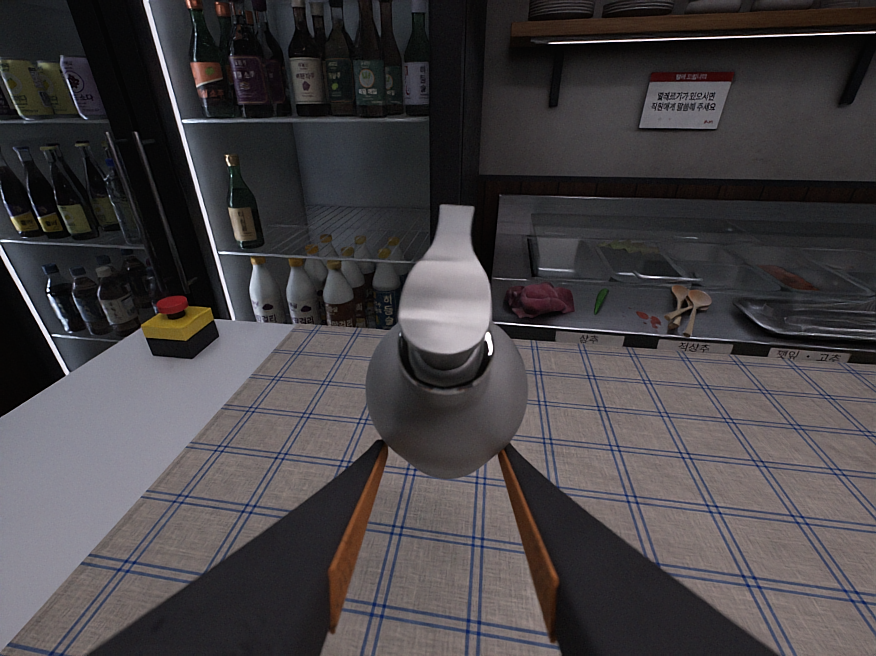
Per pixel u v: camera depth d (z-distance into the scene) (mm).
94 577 324
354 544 102
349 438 455
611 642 65
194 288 974
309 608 73
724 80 1105
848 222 1199
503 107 1241
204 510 377
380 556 337
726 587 313
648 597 75
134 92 773
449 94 681
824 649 277
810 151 1157
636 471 411
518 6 1117
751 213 1233
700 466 415
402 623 293
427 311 92
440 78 672
